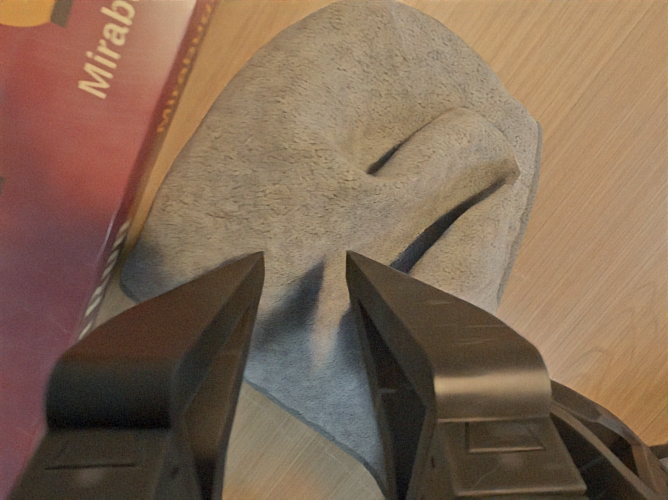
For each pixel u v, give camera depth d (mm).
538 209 206
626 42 188
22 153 142
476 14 177
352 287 137
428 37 172
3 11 130
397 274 118
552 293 220
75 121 141
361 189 142
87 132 143
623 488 96
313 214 150
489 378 72
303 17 170
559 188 204
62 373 69
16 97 137
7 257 151
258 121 149
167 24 136
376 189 142
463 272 159
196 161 162
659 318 233
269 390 212
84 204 149
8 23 131
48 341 162
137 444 67
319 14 157
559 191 204
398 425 104
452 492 64
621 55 189
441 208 183
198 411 104
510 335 81
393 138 176
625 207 211
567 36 184
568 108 193
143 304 93
